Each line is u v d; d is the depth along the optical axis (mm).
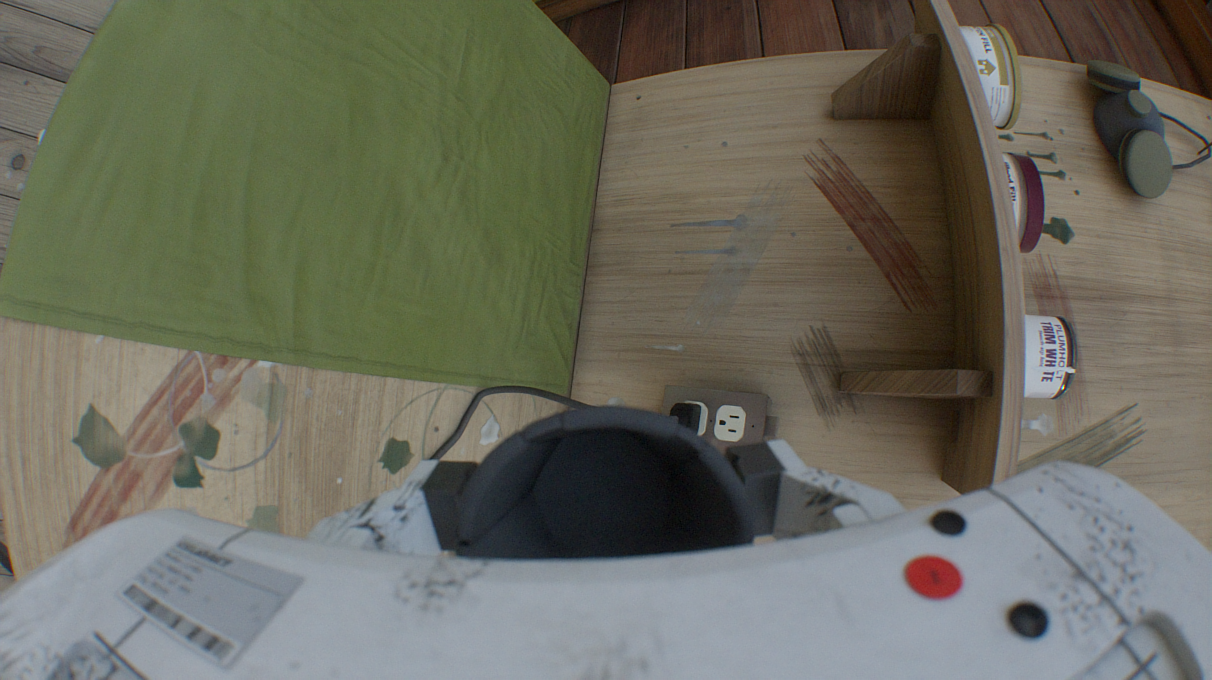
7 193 305
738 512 77
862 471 367
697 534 98
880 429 365
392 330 336
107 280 147
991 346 231
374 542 71
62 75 349
